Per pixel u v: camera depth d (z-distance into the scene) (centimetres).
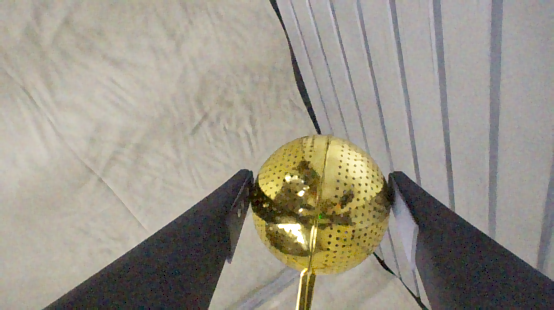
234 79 59.3
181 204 67.0
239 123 65.7
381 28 36.8
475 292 7.4
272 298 87.3
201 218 10.5
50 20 46.4
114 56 53.0
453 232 9.5
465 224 9.9
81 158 54.7
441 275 8.3
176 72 55.3
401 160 48.4
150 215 65.3
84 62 51.8
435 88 34.7
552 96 25.0
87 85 52.8
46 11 45.6
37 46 47.5
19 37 45.8
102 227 62.5
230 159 67.6
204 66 56.3
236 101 62.8
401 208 11.6
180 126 60.0
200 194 67.8
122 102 54.1
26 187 53.3
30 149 52.0
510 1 23.9
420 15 31.3
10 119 50.8
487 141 32.7
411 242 10.3
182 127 60.4
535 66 24.8
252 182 13.9
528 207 32.8
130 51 53.5
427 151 41.8
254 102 65.0
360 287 83.3
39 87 50.8
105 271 8.2
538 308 6.9
